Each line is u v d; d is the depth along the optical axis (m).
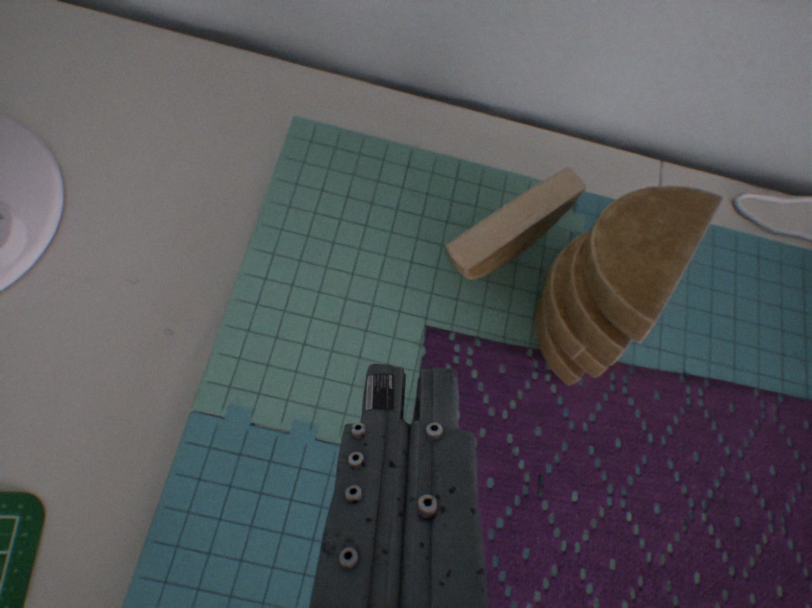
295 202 0.471
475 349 0.447
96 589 0.381
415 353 0.442
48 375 0.420
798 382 0.477
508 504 0.412
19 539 0.381
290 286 0.447
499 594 0.392
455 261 0.401
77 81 0.503
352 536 0.099
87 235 0.459
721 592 0.411
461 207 0.490
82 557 0.386
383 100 0.538
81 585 0.380
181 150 0.494
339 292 0.451
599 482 0.425
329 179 0.482
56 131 0.484
